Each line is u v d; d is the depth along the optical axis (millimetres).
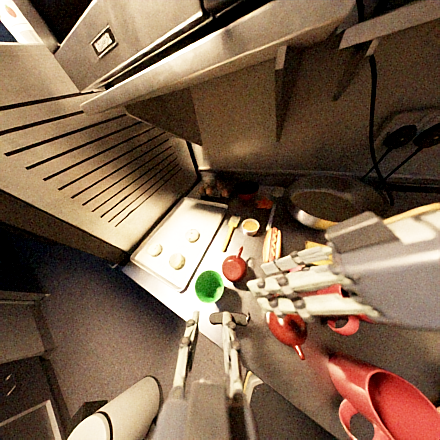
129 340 1060
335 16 93
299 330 232
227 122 528
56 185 309
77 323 1243
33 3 188
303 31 104
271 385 244
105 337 1112
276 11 102
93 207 384
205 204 658
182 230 568
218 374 833
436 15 163
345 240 103
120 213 459
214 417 81
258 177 636
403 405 183
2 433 646
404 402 182
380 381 212
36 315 1325
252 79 400
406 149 372
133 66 214
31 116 256
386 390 204
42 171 285
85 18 170
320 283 107
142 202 526
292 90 380
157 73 172
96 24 170
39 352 1034
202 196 716
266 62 362
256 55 156
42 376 915
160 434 84
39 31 211
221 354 891
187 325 187
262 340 287
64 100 287
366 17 257
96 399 876
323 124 408
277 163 567
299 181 475
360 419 204
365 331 263
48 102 269
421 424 163
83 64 222
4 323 1094
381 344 248
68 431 555
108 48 185
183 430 86
